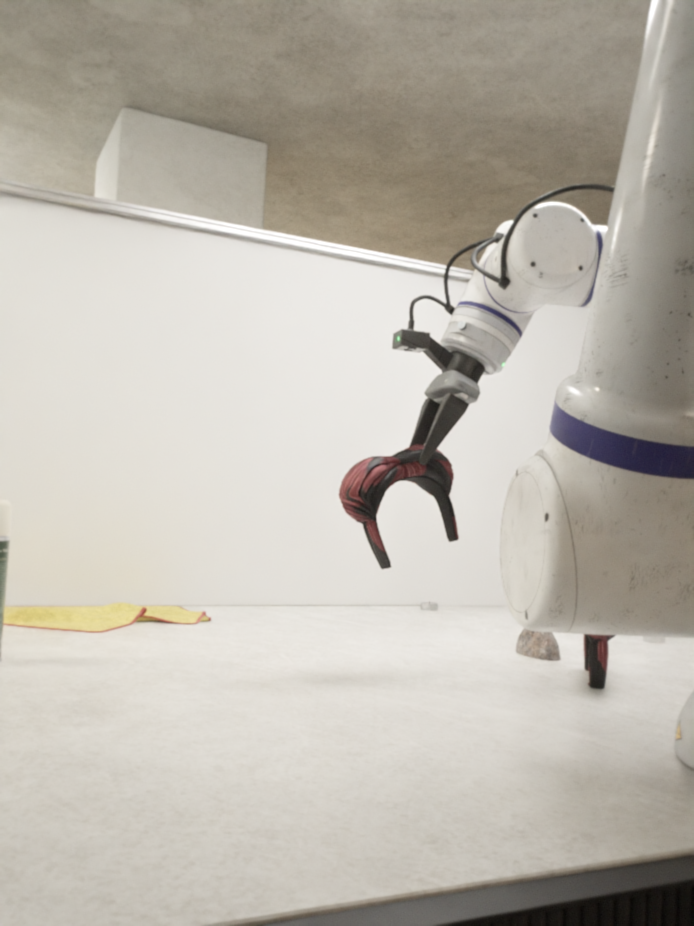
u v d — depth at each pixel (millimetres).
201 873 482
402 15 1675
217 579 1756
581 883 503
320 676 1067
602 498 663
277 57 1855
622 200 625
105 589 1661
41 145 2391
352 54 1827
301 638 1370
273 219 2901
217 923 426
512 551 765
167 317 1724
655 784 694
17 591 1594
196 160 2195
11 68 1967
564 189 951
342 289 1889
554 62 1816
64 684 945
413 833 559
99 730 766
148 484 1701
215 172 2217
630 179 615
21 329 1607
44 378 1622
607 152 2241
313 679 1046
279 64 1884
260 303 1808
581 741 818
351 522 1886
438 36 1741
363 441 1903
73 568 1637
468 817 594
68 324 1643
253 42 1801
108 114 2175
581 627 704
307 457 1845
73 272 1649
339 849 526
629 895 496
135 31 1783
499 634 1542
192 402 1742
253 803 599
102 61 1913
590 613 687
